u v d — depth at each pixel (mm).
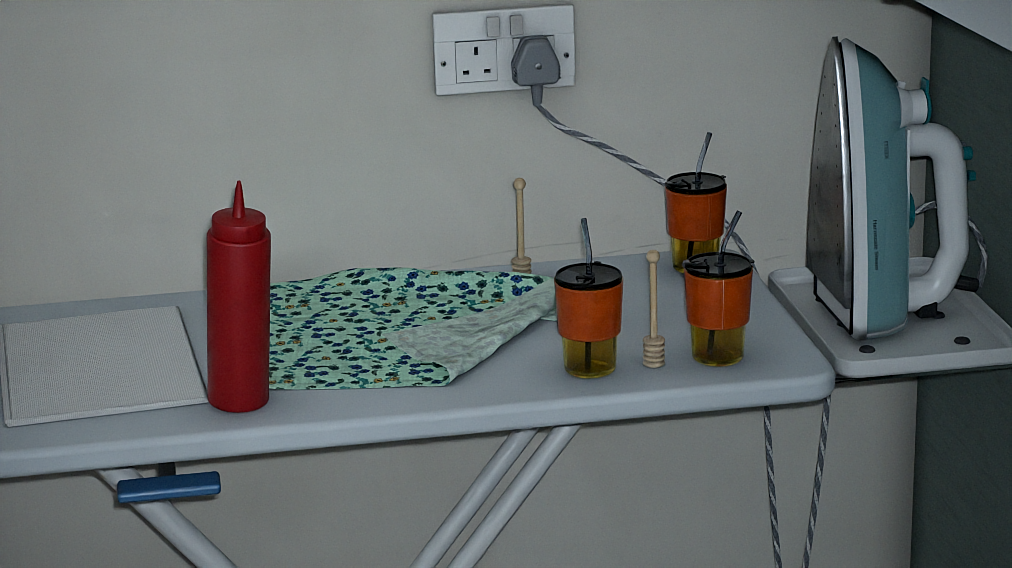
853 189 2121
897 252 2150
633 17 2330
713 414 2502
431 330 2153
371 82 2307
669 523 2540
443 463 2467
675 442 2506
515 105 2341
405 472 2463
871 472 2560
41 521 2412
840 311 2191
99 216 2308
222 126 2297
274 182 2326
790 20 2359
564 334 2025
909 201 2156
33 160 2276
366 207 2352
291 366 2081
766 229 2436
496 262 2397
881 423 2541
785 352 2082
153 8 2244
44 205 2294
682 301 2213
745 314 2039
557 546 2526
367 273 2286
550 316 2181
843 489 2562
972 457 2375
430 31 2299
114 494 2415
